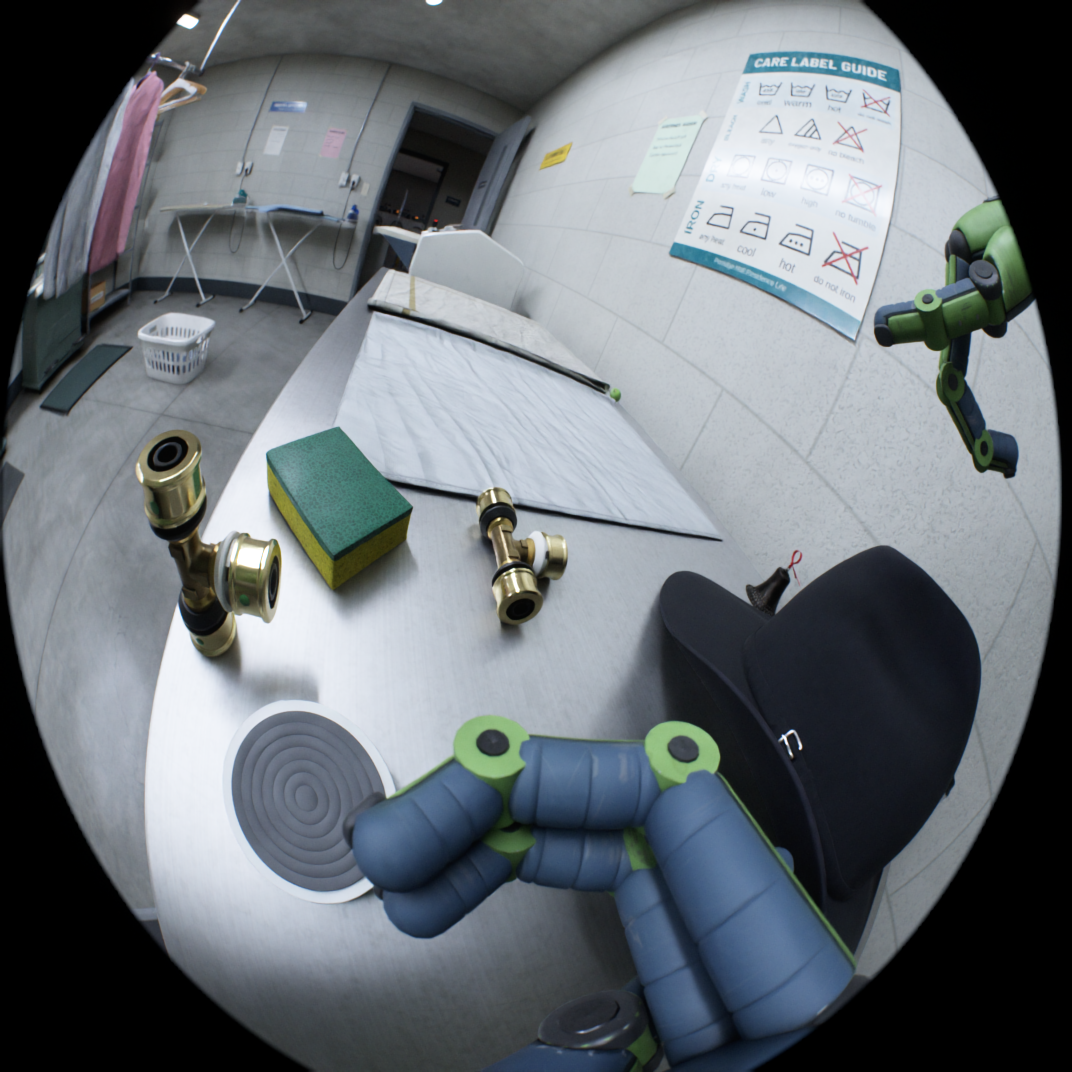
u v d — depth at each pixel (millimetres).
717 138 510
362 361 338
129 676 357
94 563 392
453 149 4119
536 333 939
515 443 347
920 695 69
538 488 303
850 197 256
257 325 2107
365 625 144
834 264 319
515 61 1489
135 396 906
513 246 1760
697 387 596
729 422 525
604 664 193
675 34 574
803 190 343
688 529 396
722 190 520
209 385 1345
